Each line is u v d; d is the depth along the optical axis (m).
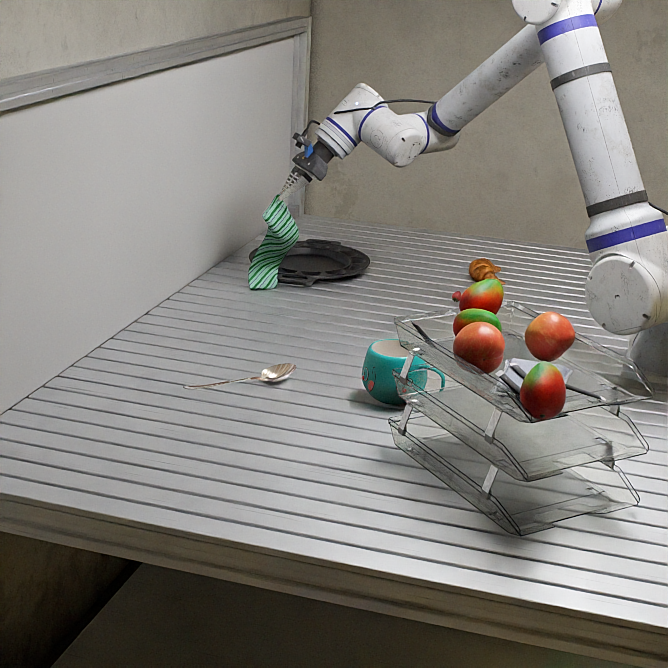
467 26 3.861
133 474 1.881
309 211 4.236
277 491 1.855
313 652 2.369
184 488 1.845
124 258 2.469
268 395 2.213
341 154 2.724
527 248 3.292
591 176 2.216
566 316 2.742
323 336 2.533
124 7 2.596
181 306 2.674
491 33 3.848
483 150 3.986
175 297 2.733
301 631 2.436
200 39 2.647
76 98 2.167
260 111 3.149
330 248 3.132
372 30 3.953
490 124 3.950
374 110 2.674
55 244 2.173
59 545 2.659
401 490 1.875
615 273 2.191
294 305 2.720
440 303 2.787
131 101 2.390
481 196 4.042
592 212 2.234
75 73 2.070
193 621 2.450
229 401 2.177
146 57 2.338
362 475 1.918
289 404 2.178
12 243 2.025
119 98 2.336
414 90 3.982
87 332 2.353
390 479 1.919
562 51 2.206
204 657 2.334
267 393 2.222
